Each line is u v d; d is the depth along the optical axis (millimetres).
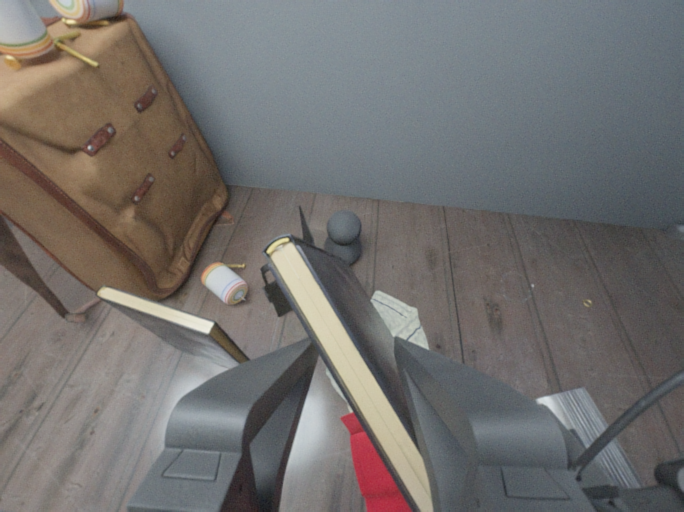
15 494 378
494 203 692
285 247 122
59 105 312
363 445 412
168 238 505
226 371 88
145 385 464
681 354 512
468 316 548
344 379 116
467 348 512
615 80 447
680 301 576
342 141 603
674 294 586
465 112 521
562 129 523
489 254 635
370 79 495
